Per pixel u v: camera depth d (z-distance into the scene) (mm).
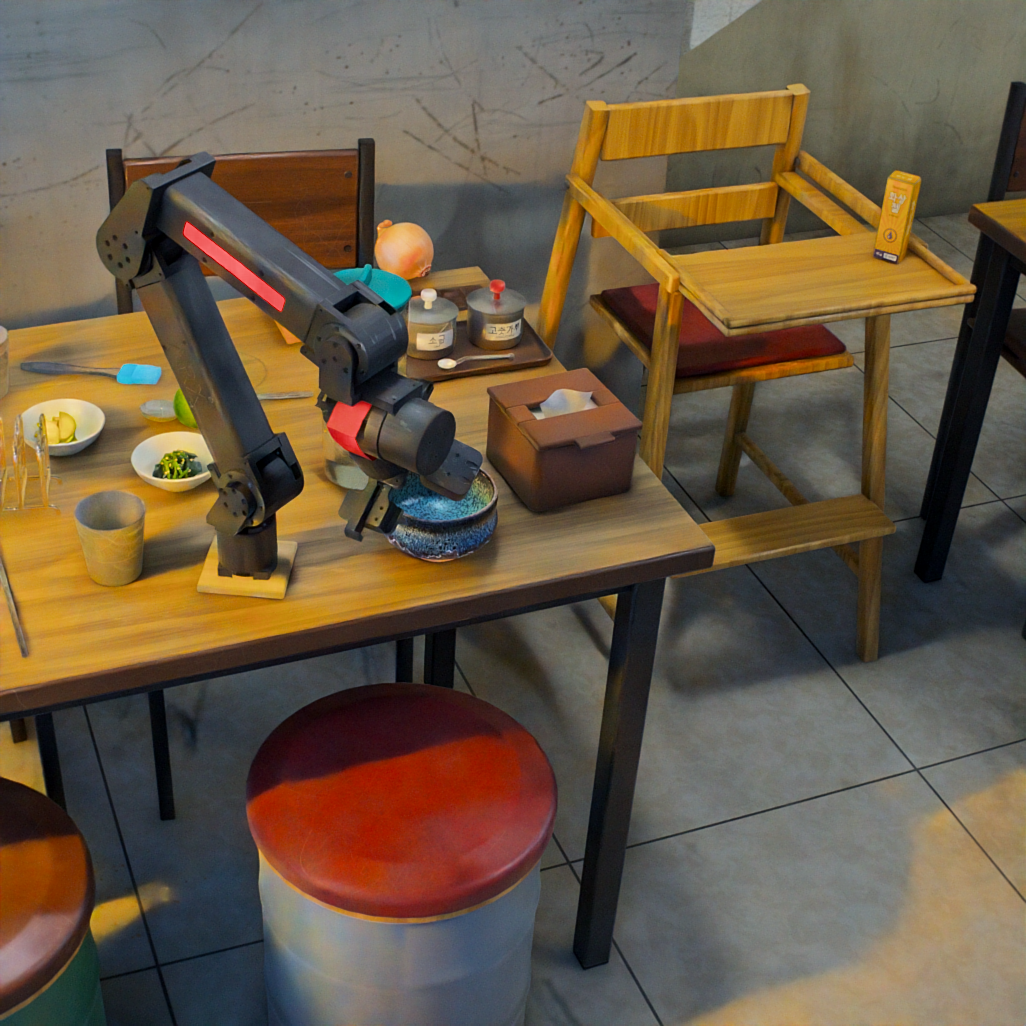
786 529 2508
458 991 1812
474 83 2530
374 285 1695
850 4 3818
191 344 1513
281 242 1438
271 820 1758
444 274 2238
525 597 1682
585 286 2829
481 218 2674
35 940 1597
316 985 1820
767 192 2619
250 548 1611
